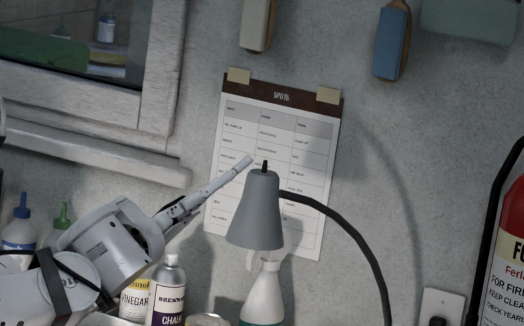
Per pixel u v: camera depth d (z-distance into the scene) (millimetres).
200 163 2512
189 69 2541
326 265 2449
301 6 2389
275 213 2126
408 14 2264
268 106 2440
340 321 2456
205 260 2540
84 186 2614
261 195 2112
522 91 2265
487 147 2303
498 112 2286
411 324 2406
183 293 2370
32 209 2666
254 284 2408
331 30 2375
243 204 2125
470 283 2353
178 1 2502
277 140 2444
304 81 2409
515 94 2271
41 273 1727
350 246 2426
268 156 2456
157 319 2364
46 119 2675
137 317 2494
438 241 2362
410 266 2389
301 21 2393
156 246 1843
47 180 2643
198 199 1881
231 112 2469
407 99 2343
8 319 1695
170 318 2364
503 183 2198
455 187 2335
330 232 2436
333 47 2378
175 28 2513
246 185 2124
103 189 2599
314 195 2434
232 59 2454
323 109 2401
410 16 2268
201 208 2526
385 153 2373
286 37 2408
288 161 2442
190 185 2523
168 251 2567
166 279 2349
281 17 2406
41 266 1725
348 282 2438
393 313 2415
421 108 2336
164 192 2550
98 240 1778
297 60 2408
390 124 2361
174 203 1921
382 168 2380
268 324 2407
